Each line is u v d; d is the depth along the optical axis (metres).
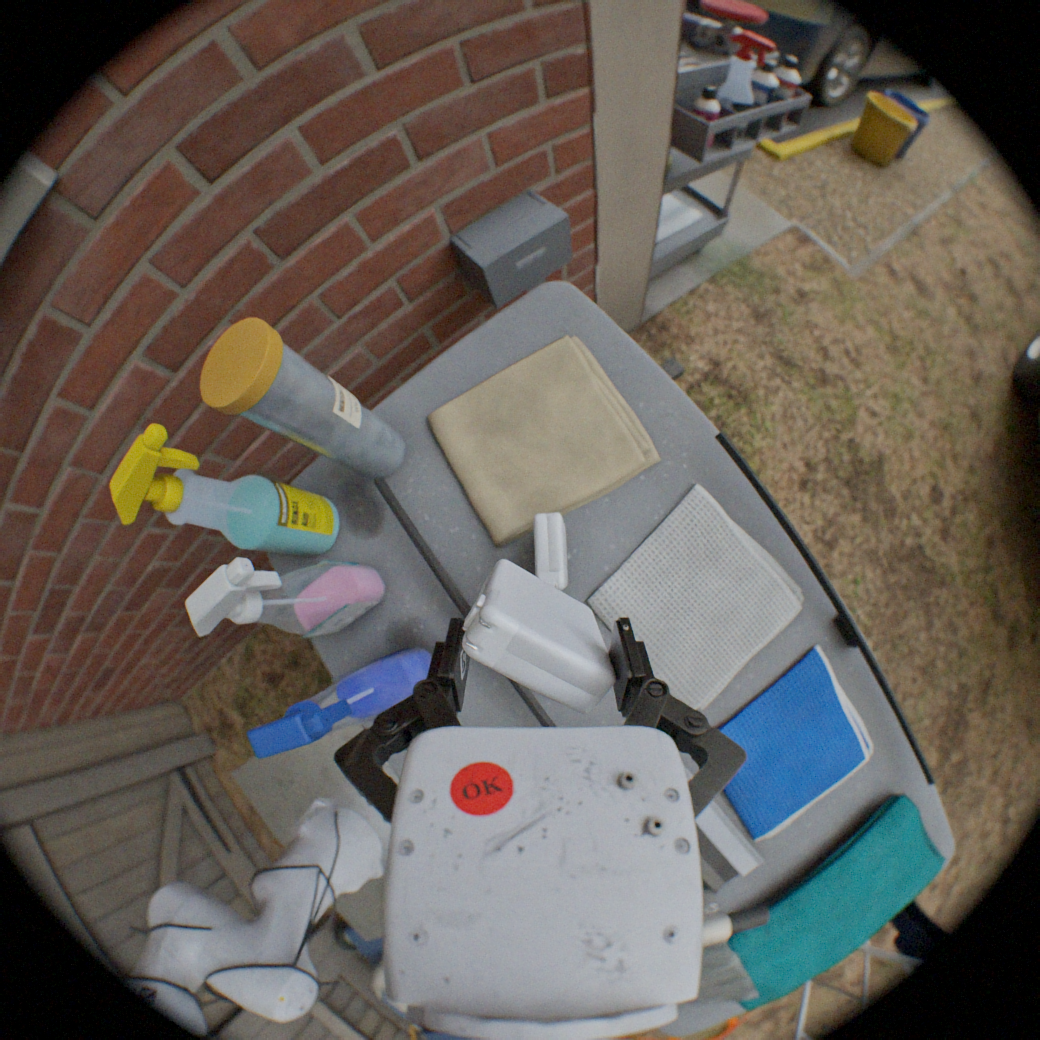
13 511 0.329
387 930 0.070
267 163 0.295
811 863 0.338
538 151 0.484
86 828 0.608
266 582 0.296
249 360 0.259
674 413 0.469
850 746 0.353
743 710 0.396
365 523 0.519
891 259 1.113
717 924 0.073
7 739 0.533
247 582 0.278
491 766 0.118
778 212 1.240
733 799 0.377
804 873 0.334
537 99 0.392
